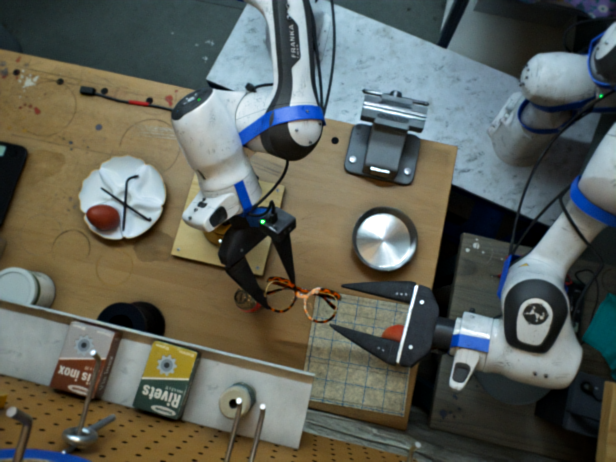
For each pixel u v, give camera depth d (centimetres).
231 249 74.4
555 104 96.6
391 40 136.2
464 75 133.9
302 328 105.1
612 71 64.7
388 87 133.3
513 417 112.5
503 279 76.2
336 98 132.7
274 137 63.8
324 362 103.4
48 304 104.9
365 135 112.5
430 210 110.3
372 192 111.2
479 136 130.3
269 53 134.4
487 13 195.0
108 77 117.3
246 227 75.7
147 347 62.8
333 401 101.8
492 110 131.8
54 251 108.8
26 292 98.8
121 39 219.4
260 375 62.1
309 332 104.9
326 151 113.2
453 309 117.6
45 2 223.5
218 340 104.7
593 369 114.6
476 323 73.2
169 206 110.7
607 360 113.8
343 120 131.4
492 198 126.8
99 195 110.7
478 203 180.5
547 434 111.7
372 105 102.1
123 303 95.2
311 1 138.8
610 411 61.8
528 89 96.3
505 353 70.4
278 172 112.2
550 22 191.5
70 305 106.3
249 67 134.7
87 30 220.5
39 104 116.0
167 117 115.1
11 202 111.1
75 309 106.2
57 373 59.5
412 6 222.1
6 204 109.2
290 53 62.5
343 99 132.6
